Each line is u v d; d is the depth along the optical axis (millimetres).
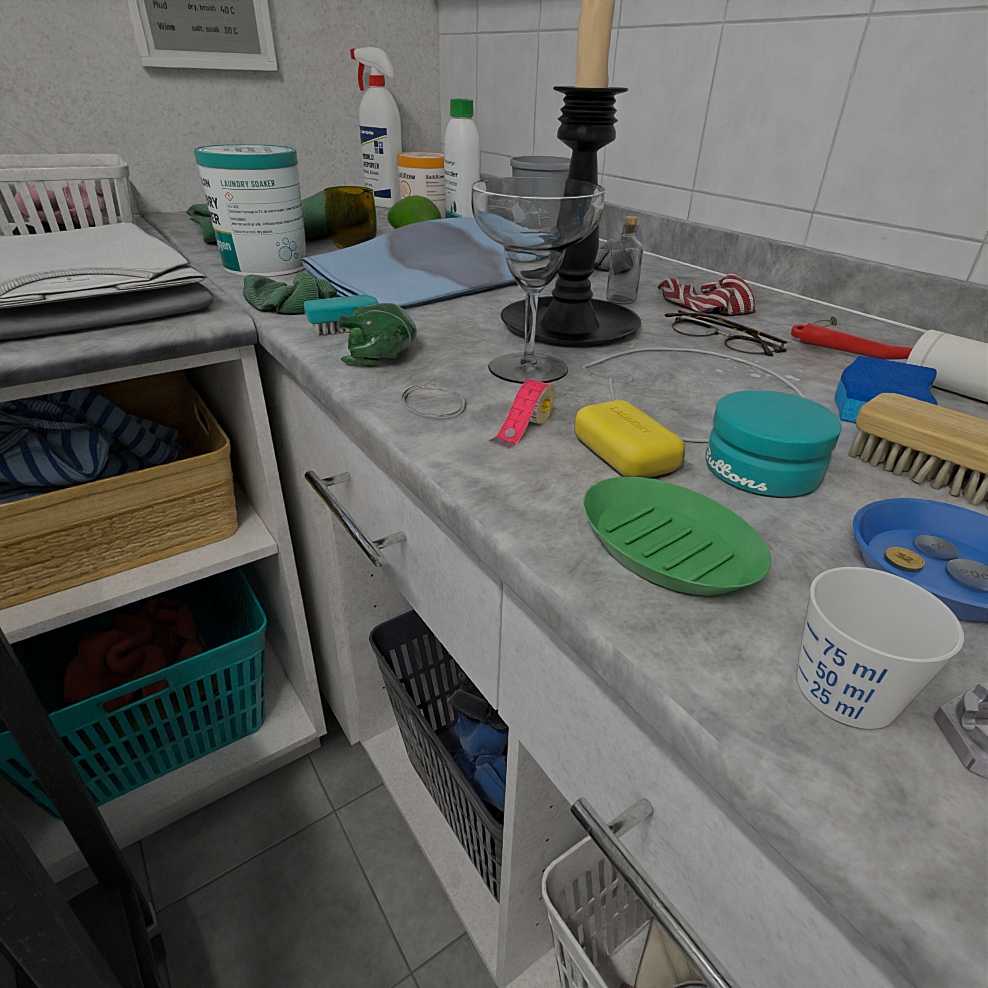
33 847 997
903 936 237
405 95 1400
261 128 1278
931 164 720
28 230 989
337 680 1115
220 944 1014
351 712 1139
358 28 1294
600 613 356
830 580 310
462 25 1308
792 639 343
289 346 688
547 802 677
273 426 955
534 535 415
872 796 270
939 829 260
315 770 1259
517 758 597
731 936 364
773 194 875
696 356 684
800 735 294
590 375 636
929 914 235
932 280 739
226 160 814
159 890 1077
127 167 987
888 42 722
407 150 1456
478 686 571
